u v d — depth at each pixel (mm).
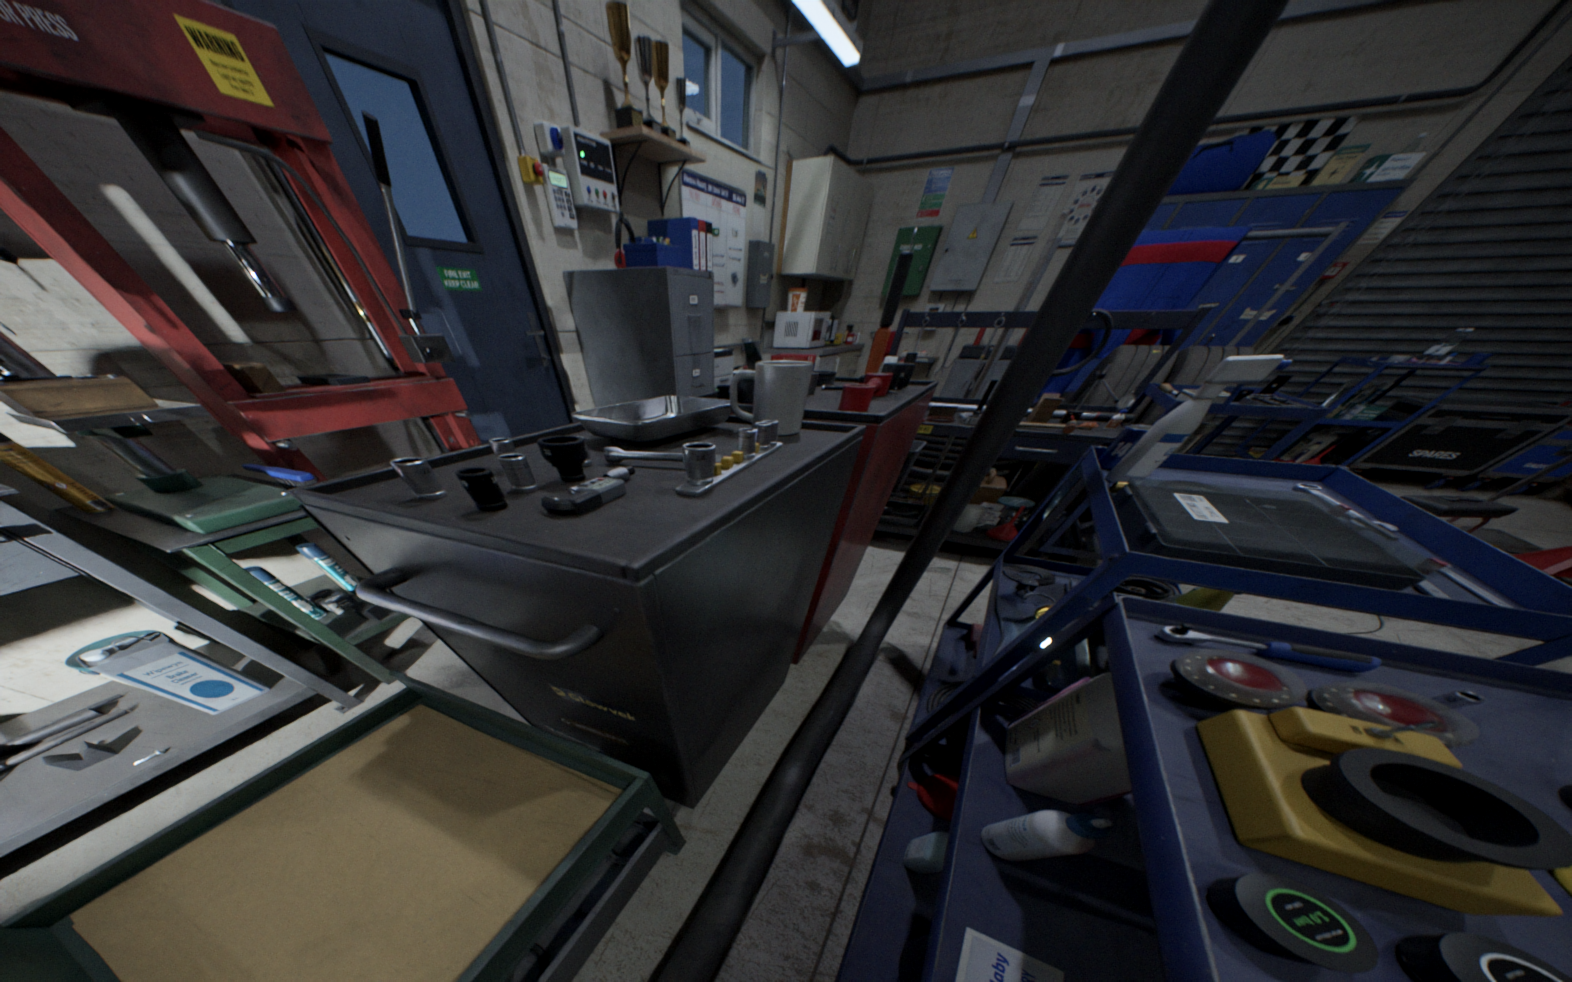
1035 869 554
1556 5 1964
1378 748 292
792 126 2586
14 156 706
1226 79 532
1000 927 502
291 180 1021
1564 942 247
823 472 511
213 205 897
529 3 1345
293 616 1137
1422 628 1728
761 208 2695
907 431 934
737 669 633
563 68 1498
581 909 738
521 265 1733
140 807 1109
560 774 538
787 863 993
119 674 963
